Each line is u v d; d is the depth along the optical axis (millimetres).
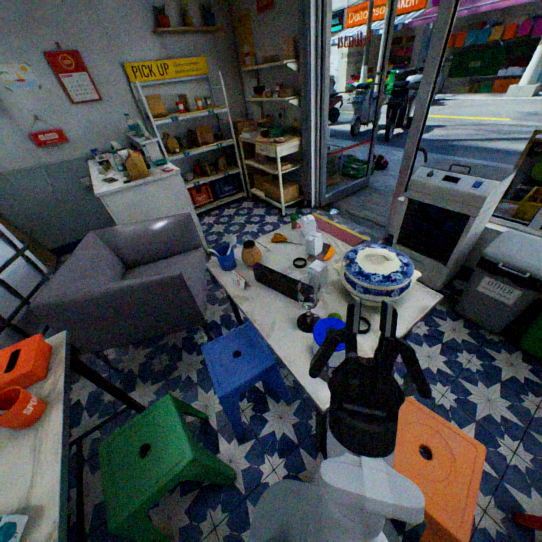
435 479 672
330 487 209
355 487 207
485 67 1280
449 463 695
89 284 1248
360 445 237
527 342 1308
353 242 2319
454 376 1280
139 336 1296
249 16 2401
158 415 879
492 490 939
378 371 251
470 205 1266
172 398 931
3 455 583
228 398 938
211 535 924
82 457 1061
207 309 1843
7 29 1831
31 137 2154
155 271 1486
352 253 830
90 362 1584
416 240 1659
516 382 1226
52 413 650
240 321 1385
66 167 2409
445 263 1550
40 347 770
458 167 1386
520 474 965
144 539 777
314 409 1227
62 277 1187
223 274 1036
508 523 870
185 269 1508
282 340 751
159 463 767
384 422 242
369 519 242
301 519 736
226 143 2889
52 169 2355
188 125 2873
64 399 681
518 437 1056
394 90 4547
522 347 1343
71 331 1163
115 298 1098
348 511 247
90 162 2382
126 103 2444
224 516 960
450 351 1388
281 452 1103
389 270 736
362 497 201
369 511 200
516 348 1361
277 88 2379
